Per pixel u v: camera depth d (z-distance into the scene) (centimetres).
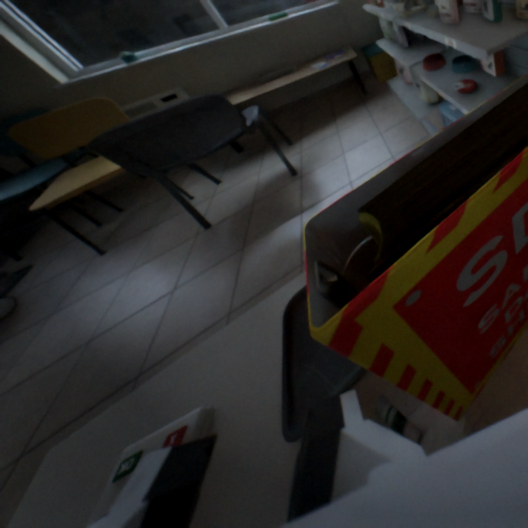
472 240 12.7
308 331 30.7
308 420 6.6
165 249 130.0
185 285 110.5
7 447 77.3
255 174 168.3
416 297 11.2
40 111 155.4
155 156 110.5
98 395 83.5
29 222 175.5
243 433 24.9
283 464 22.8
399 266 9.7
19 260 145.9
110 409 28.7
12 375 94.3
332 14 235.8
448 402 18.9
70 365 93.1
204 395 28.0
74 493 23.9
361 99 230.2
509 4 94.9
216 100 117.6
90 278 124.5
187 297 105.7
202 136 118.9
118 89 175.9
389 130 178.5
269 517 20.6
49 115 138.5
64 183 131.8
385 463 5.4
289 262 109.3
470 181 13.1
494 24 81.7
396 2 135.6
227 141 133.1
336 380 26.4
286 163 154.8
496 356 23.0
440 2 91.0
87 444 26.6
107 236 147.5
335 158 164.6
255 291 101.8
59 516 23.0
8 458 75.1
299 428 23.9
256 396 27.0
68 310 112.2
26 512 23.6
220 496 22.0
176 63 187.8
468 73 120.9
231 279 108.3
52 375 91.5
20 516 23.5
